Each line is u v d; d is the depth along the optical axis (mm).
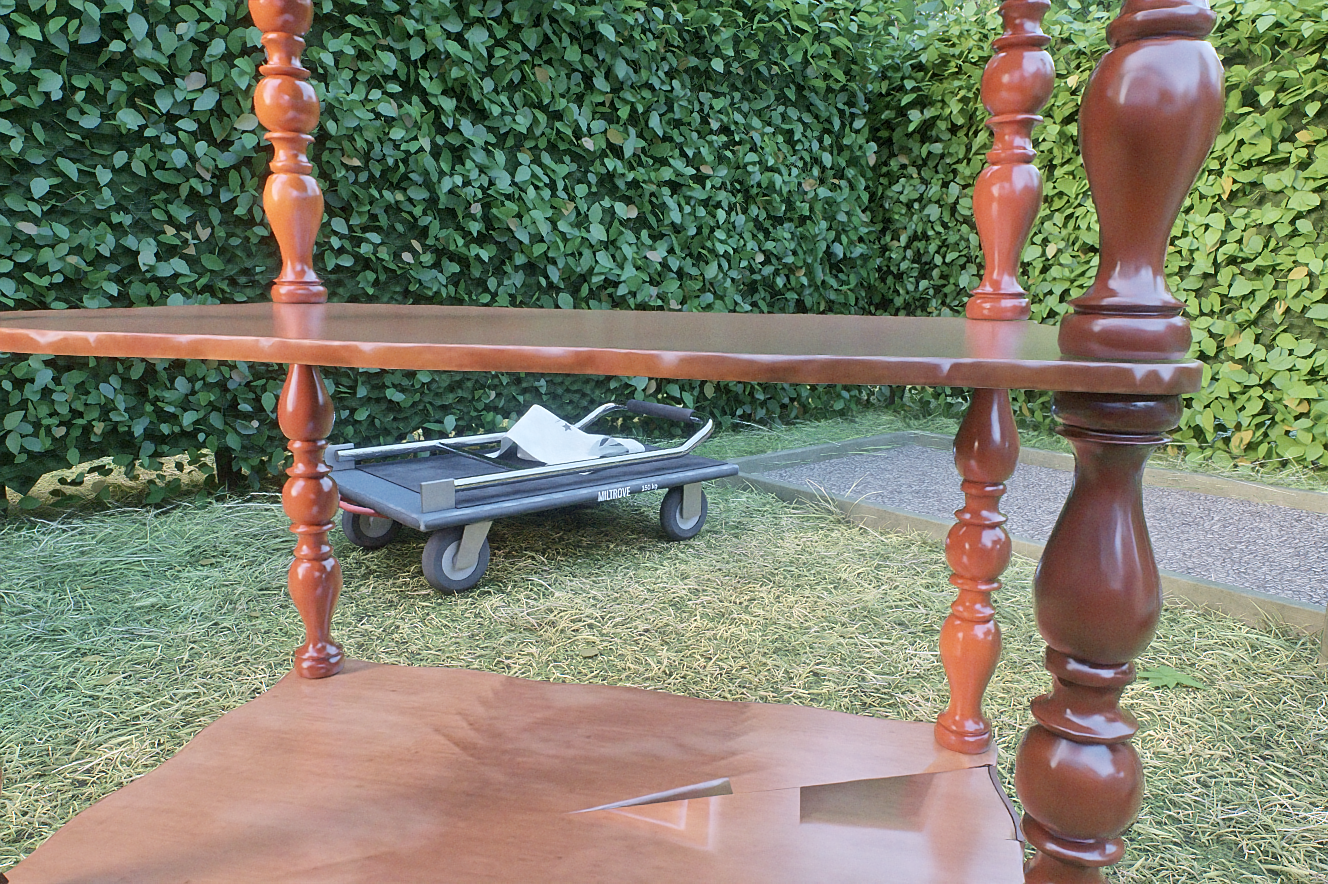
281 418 841
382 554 1820
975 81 2970
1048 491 2441
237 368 1983
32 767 1043
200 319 541
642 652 1379
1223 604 1548
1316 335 2456
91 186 1773
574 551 1858
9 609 1460
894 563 1815
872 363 357
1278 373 2500
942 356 360
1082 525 369
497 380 2399
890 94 3358
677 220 2612
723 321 631
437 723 802
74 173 1742
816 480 2527
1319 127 2404
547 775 721
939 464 2776
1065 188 2867
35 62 1691
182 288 1895
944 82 3102
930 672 1314
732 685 1270
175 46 1766
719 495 2381
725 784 712
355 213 2072
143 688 1231
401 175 2148
